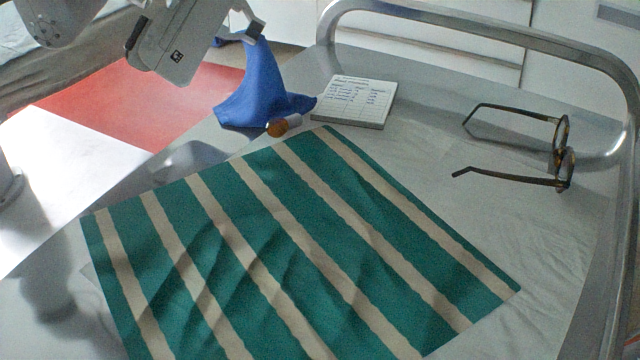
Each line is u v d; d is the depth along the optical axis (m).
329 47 0.763
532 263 0.409
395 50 2.048
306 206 0.472
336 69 0.701
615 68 0.547
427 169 0.515
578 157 0.533
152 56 0.542
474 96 0.641
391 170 0.511
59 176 0.649
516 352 0.339
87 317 0.367
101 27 1.079
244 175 0.510
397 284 0.396
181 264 0.414
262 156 0.536
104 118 2.043
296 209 0.469
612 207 0.463
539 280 0.393
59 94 2.250
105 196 0.488
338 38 2.144
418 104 0.623
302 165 0.523
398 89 0.654
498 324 0.361
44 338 0.346
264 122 0.572
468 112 0.608
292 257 0.422
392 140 0.559
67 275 0.402
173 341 0.352
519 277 0.397
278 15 2.217
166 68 0.549
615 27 1.545
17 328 0.351
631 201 0.430
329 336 0.358
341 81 0.653
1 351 0.330
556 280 0.392
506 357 0.336
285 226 0.452
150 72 2.380
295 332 0.360
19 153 0.698
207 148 0.553
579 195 0.479
